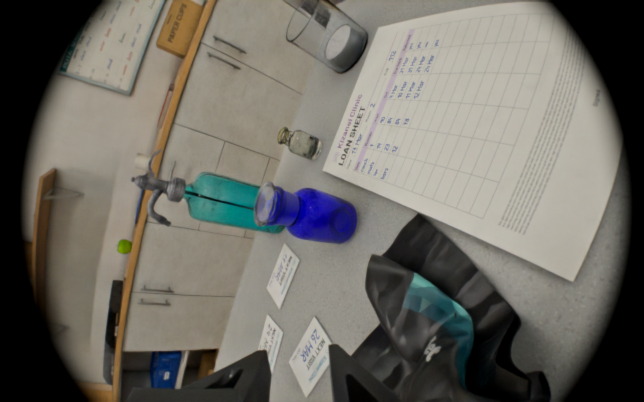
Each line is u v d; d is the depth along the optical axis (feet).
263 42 4.279
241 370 0.306
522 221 0.572
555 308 0.500
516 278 0.576
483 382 0.462
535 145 0.577
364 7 1.285
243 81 4.306
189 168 4.245
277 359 1.232
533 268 0.552
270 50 4.384
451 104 0.776
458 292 0.661
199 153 4.265
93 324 5.277
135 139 4.886
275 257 1.440
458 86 0.767
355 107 1.134
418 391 0.490
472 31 0.757
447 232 0.734
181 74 3.741
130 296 4.245
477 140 0.693
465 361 0.534
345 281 0.998
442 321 0.655
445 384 0.438
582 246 0.469
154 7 4.320
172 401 0.204
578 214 0.486
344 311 0.970
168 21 3.720
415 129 0.864
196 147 4.212
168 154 4.009
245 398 0.238
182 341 5.020
